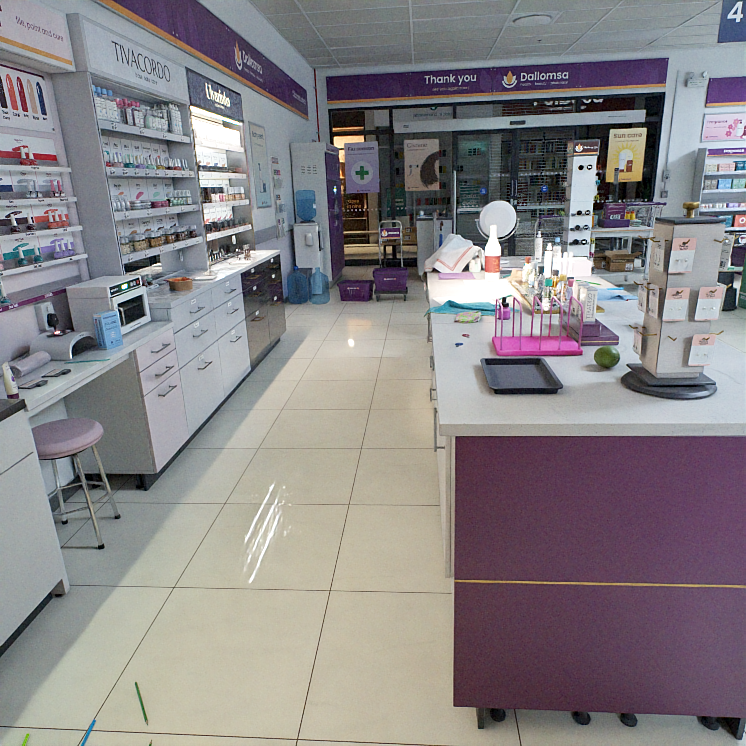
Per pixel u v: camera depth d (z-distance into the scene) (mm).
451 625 1934
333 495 2776
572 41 8353
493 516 1328
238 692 1708
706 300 1298
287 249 7592
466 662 1469
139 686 1743
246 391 4253
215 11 4992
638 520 1303
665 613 1376
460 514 1333
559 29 7644
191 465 3137
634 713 1479
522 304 2429
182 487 2907
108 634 1954
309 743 1543
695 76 9254
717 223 1267
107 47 2834
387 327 5989
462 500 1321
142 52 3193
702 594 1351
